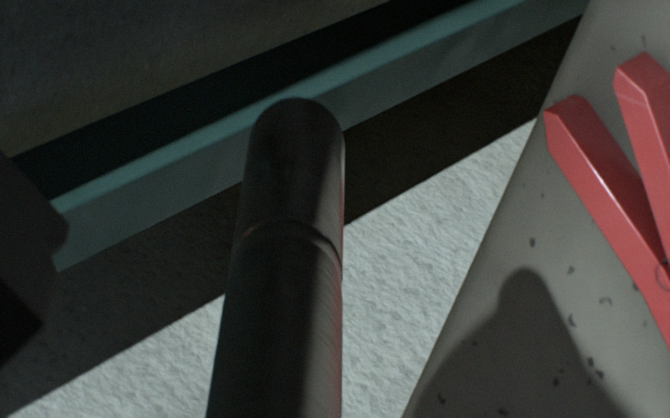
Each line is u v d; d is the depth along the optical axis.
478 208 0.688
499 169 0.715
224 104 0.534
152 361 0.558
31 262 0.094
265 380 0.128
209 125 0.523
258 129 0.185
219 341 0.141
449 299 0.637
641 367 0.301
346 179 0.672
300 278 0.145
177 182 0.514
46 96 0.518
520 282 0.312
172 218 0.617
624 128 0.289
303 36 0.581
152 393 0.547
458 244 0.665
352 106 0.585
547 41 0.814
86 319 0.562
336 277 0.152
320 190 0.166
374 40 0.595
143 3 0.532
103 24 0.521
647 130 0.274
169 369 0.558
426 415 0.336
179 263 0.599
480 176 0.706
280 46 0.571
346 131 0.697
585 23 0.288
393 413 0.579
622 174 0.286
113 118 0.509
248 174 0.174
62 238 0.101
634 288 0.297
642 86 0.273
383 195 0.672
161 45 0.556
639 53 0.283
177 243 0.607
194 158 0.514
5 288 0.090
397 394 0.587
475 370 0.325
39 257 0.096
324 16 0.638
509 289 0.314
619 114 0.289
